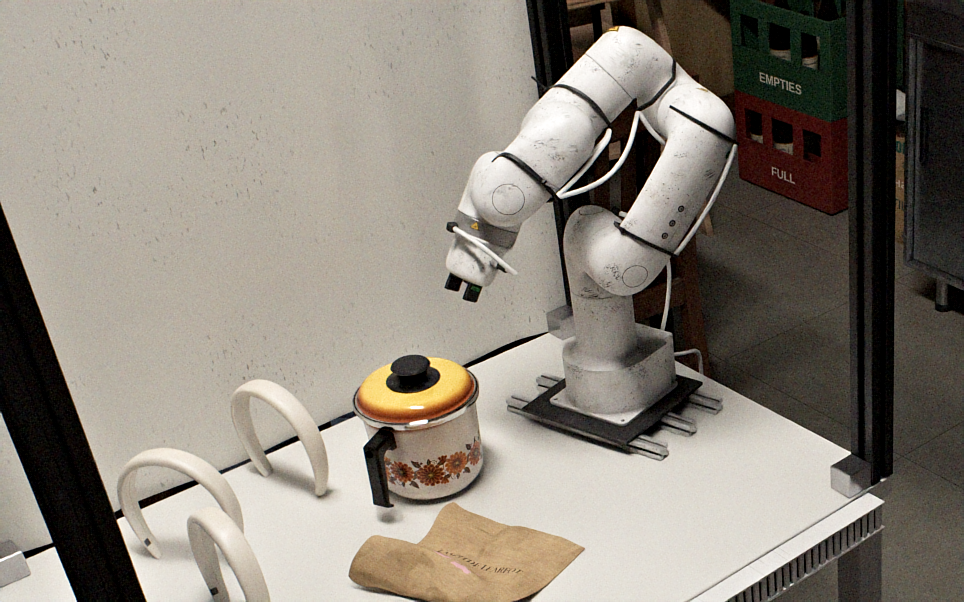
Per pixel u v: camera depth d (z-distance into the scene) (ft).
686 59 15.195
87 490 3.635
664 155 5.743
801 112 13.571
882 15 5.115
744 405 6.717
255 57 5.717
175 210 5.705
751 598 5.682
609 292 6.212
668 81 5.855
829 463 6.317
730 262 13.111
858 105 5.286
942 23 10.664
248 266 6.038
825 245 13.392
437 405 5.828
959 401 11.110
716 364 11.596
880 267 5.620
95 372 5.759
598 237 5.930
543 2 6.375
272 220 6.035
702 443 6.453
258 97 5.789
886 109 5.294
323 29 5.864
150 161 5.560
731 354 11.727
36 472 3.533
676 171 5.744
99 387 5.795
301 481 6.224
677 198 5.787
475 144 6.618
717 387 6.852
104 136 5.409
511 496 6.123
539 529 5.929
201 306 5.937
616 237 5.818
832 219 13.864
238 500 6.110
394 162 6.323
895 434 10.730
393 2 6.038
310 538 5.887
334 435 6.524
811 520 5.971
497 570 5.676
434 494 6.035
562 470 6.283
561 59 6.593
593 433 6.389
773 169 14.205
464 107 6.499
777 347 11.818
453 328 6.908
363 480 6.228
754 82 13.846
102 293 5.648
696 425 6.577
